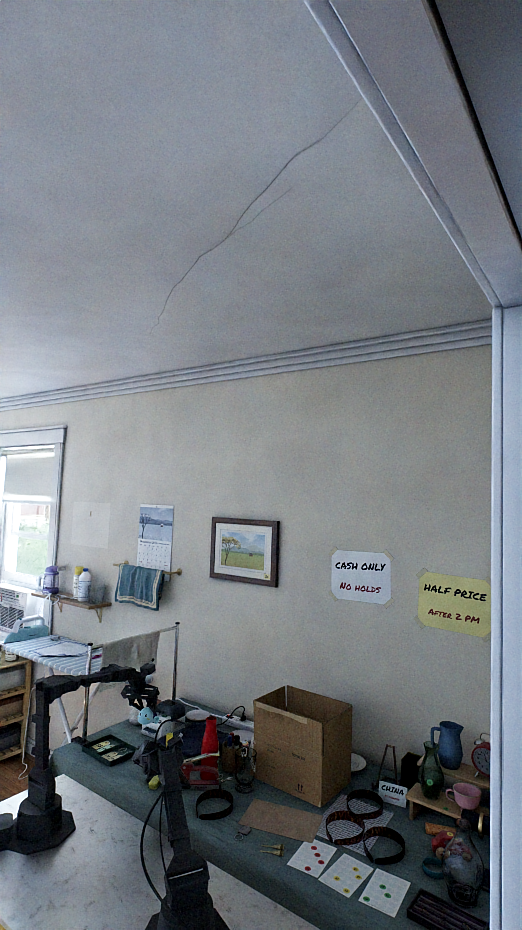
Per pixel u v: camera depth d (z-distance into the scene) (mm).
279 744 1928
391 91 285
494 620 564
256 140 1051
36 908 1283
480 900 1406
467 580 1994
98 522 3324
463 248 463
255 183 1193
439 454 2098
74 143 1081
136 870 1427
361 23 245
